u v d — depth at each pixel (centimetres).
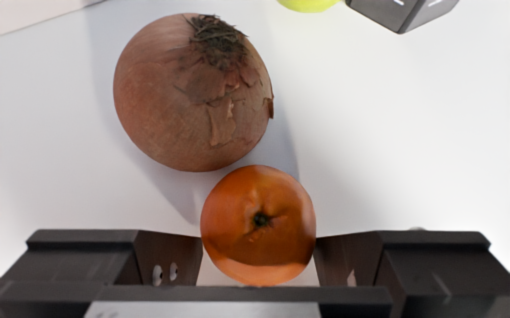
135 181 18.8
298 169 19.0
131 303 5.7
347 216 18.6
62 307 5.9
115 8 20.7
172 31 12.9
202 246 16.9
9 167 18.9
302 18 20.7
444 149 19.3
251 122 14.2
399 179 19.0
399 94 19.9
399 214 18.6
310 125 19.5
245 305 5.7
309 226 14.5
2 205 18.5
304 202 14.5
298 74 20.1
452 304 6.5
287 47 20.4
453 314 6.6
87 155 19.1
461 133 19.5
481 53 20.4
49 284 6.1
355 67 20.2
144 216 18.5
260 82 14.0
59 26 20.5
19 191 18.7
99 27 20.5
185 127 13.0
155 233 9.2
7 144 19.1
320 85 19.9
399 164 19.1
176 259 11.5
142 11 20.7
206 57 12.7
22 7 19.5
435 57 20.3
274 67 20.1
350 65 20.2
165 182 18.8
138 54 12.8
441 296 6.4
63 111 19.5
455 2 19.9
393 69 20.2
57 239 7.6
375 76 20.1
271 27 20.6
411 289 6.5
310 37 20.5
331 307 5.8
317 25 20.7
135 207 18.6
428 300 6.4
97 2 20.6
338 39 20.5
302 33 20.5
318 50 20.4
